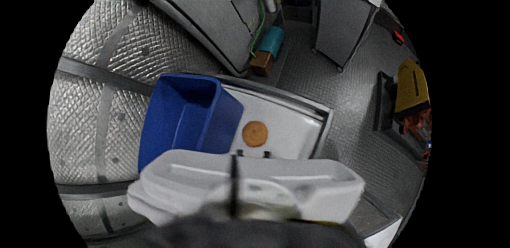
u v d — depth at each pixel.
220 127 0.256
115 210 0.326
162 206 0.060
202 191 0.067
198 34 0.416
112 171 0.326
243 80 0.321
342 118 0.864
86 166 0.197
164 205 0.061
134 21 0.203
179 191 0.064
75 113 0.138
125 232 0.360
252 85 0.310
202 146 0.220
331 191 0.050
